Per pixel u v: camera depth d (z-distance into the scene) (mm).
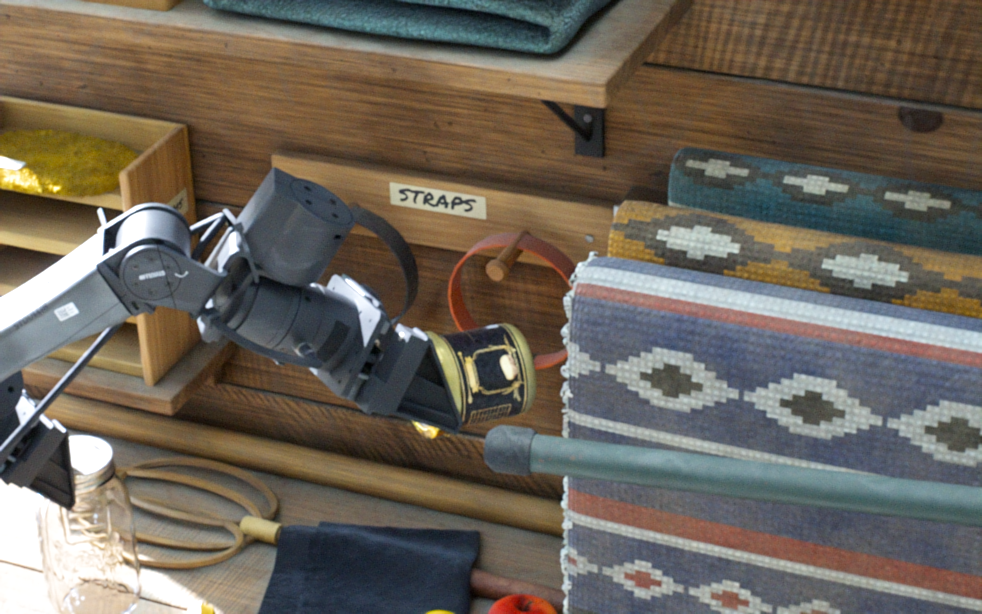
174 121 2252
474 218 2128
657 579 1757
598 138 2045
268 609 2138
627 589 1776
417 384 1707
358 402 1686
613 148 2049
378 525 2262
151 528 2276
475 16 1821
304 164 2184
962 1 1838
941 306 1698
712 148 2005
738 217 1876
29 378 2307
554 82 1768
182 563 2202
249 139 2223
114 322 1653
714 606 1744
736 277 1763
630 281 1680
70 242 2237
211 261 1683
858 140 1938
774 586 1710
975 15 1839
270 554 2227
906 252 1725
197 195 2283
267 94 2188
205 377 2297
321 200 1654
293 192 1637
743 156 1892
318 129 2181
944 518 1453
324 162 2176
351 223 1650
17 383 1923
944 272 1702
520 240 2092
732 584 1727
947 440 1590
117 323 1656
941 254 1720
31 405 1992
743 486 1489
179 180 2244
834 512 1655
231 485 2339
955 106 1894
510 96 2071
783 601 1713
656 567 1752
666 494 1716
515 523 2235
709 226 1782
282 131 2201
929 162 1918
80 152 2253
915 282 1706
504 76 1785
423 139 2134
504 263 2050
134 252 1621
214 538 2256
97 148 2263
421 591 2139
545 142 2078
